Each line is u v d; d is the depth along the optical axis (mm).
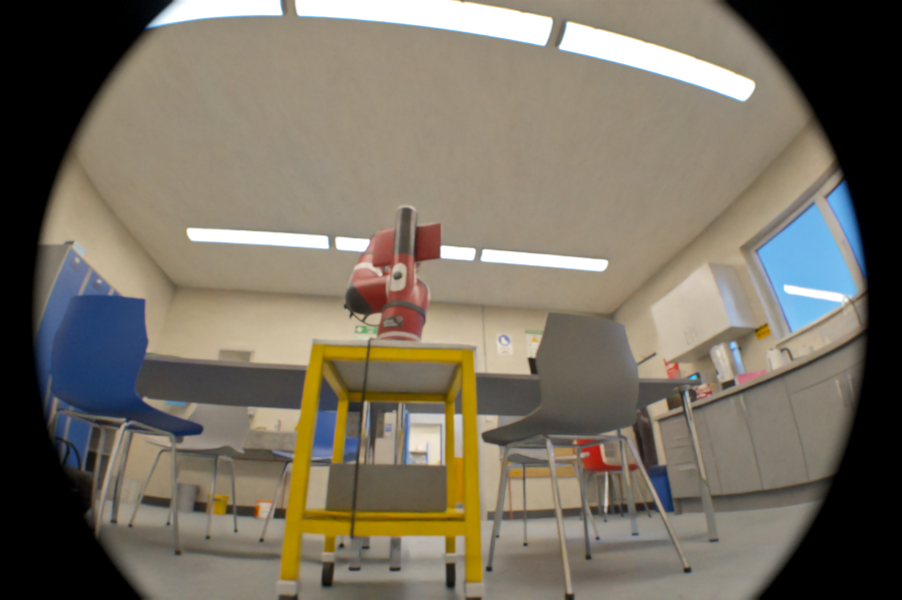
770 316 2838
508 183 3125
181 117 2427
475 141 2746
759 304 2924
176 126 2490
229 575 953
